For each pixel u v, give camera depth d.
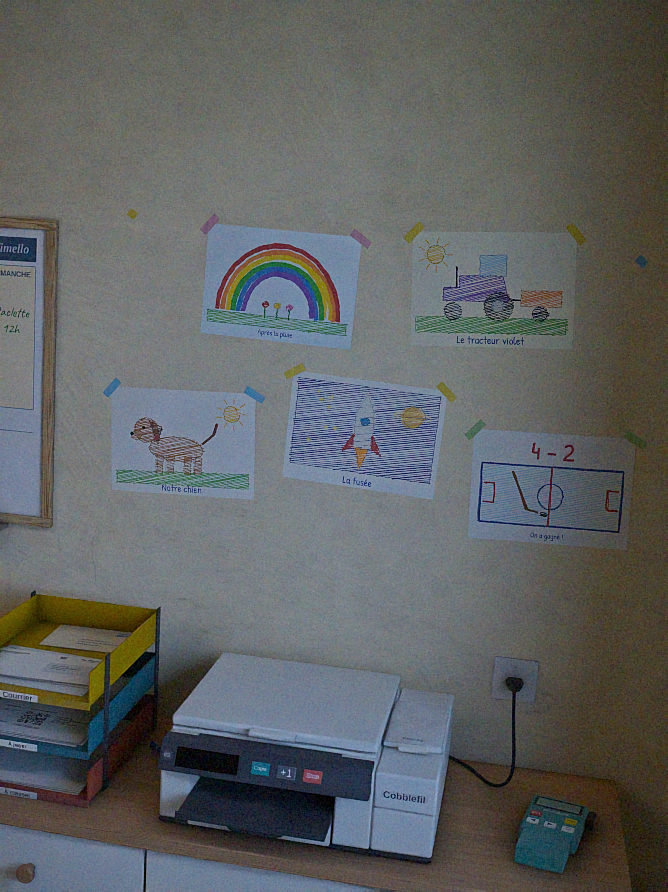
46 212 2.094
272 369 2.060
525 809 1.907
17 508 2.196
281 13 1.949
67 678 1.860
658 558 1.981
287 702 1.880
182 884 1.760
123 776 1.935
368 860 1.714
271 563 2.124
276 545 2.116
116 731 2.080
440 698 2.004
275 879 1.726
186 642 2.186
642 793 2.059
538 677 2.060
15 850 1.810
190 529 2.145
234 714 1.817
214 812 1.709
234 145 2.004
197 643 2.182
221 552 2.140
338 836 1.728
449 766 2.056
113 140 2.046
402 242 1.976
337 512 2.082
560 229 1.919
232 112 1.995
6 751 1.965
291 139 1.983
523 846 1.725
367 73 1.938
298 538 2.106
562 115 1.887
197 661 2.189
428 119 1.931
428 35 1.907
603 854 1.771
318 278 2.014
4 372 2.153
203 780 1.811
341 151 1.969
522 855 1.725
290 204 2.003
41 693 1.810
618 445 1.961
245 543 2.128
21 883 1.819
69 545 2.200
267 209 2.012
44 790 1.841
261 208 2.014
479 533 2.036
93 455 2.158
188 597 2.169
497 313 1.963
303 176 1.990
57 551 2.208
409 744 1.775
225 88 1.990
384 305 2.001
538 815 1.817
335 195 1.985
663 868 2.076
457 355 1.990
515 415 1.988
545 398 1.973
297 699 1.896
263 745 1.749
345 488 2.071
